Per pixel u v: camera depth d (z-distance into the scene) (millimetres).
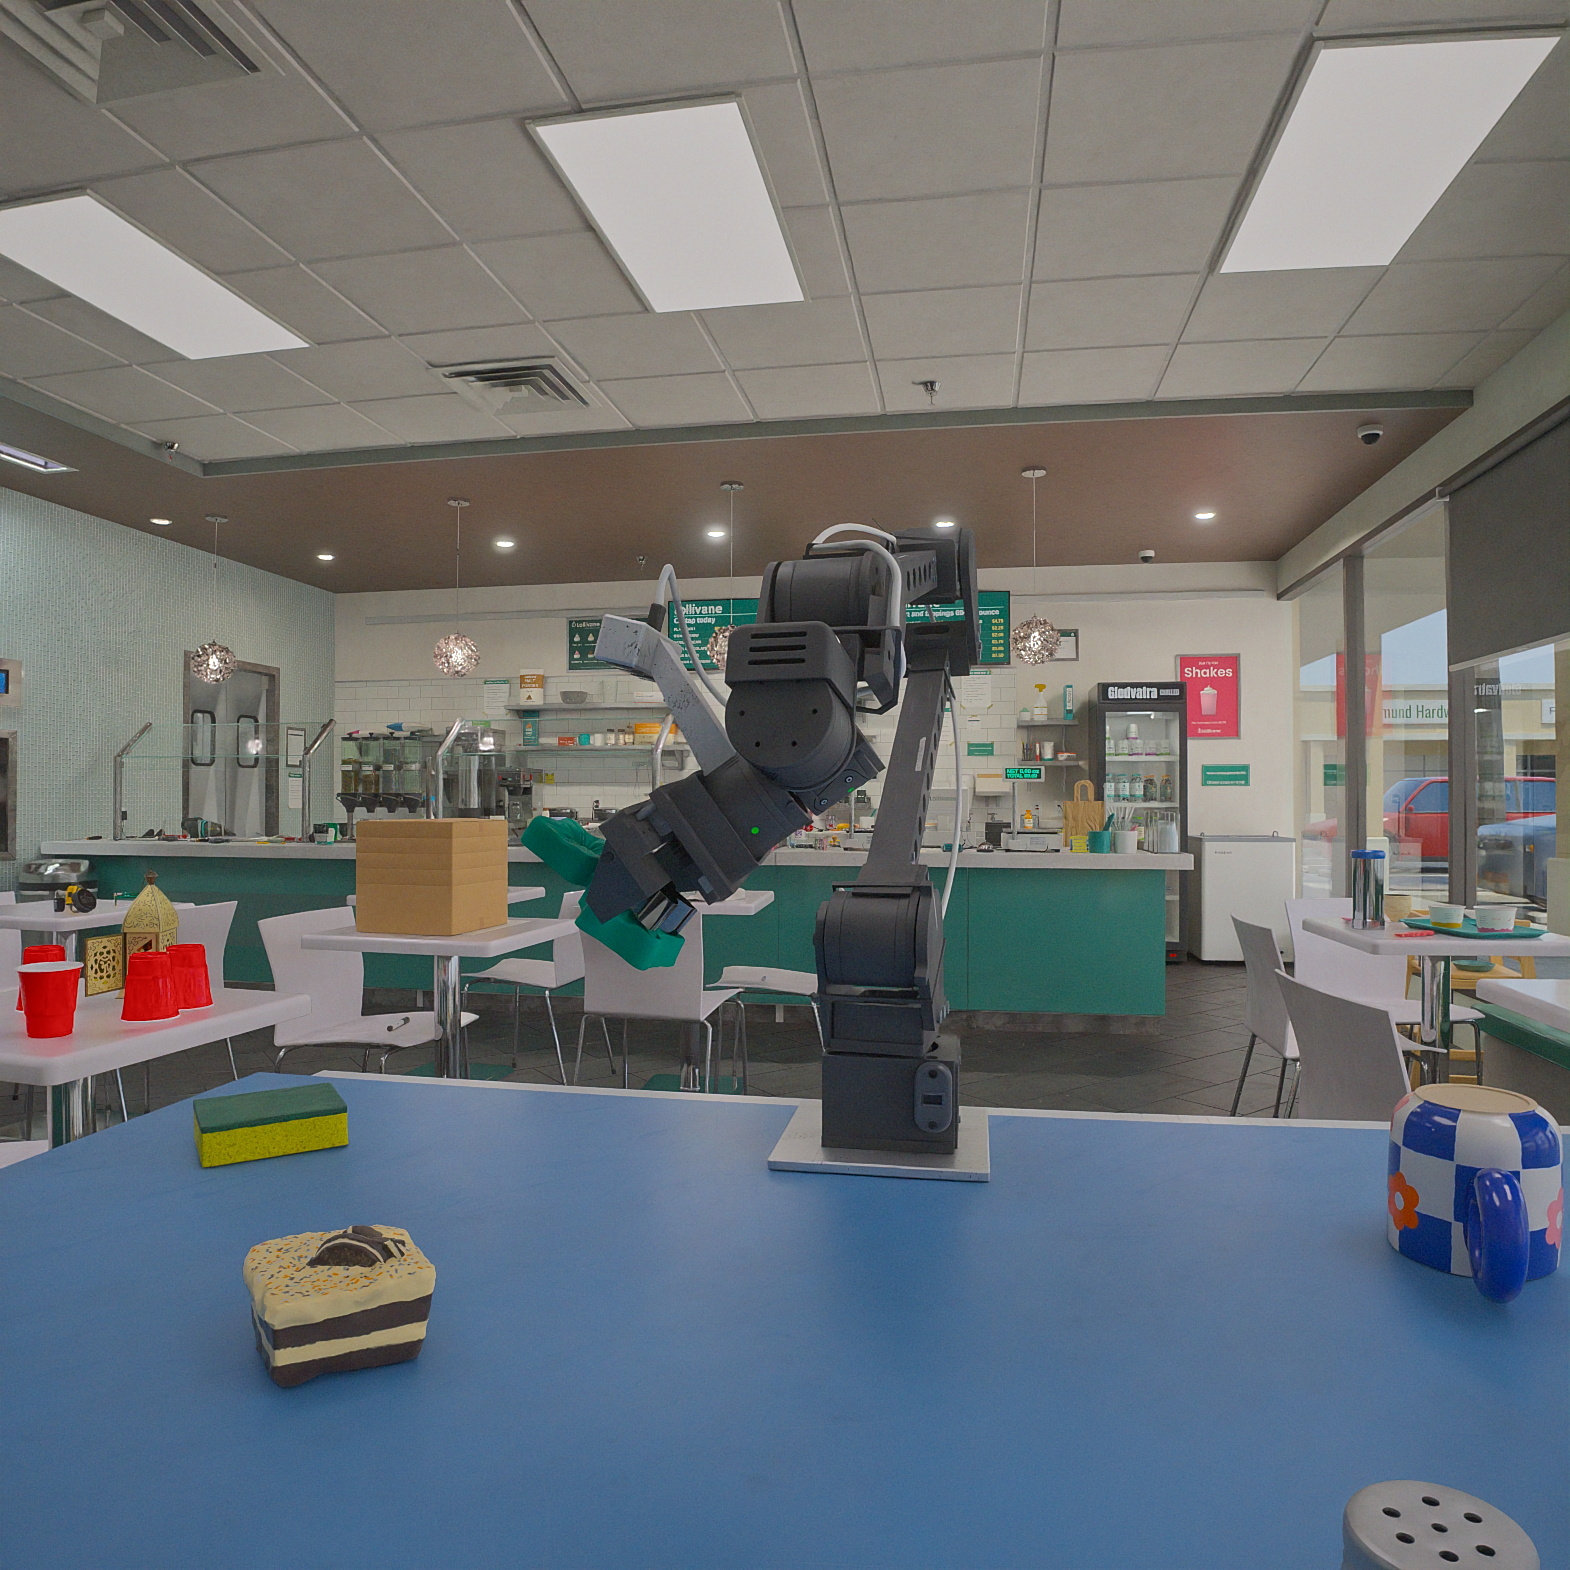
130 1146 776
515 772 8315
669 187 3129
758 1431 431
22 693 6026
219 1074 4343
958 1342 505
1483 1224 514
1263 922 7231
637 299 3896
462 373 4548
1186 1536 363
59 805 6292
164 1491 382
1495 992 2088
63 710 6320
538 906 5704
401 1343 476
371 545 7422
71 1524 360
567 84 2689
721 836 583
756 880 5498
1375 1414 434
